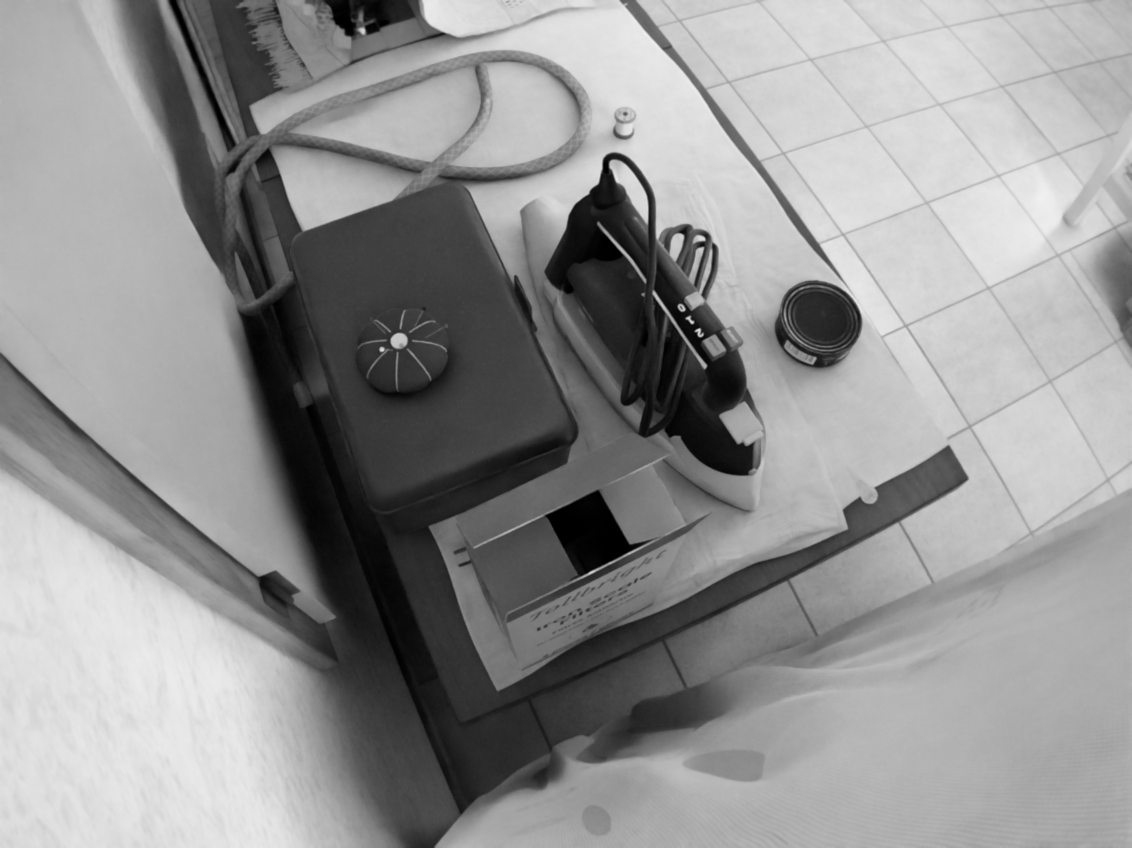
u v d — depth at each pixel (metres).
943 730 0.182
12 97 0.330
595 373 0.818
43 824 0.208
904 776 0.154
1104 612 0.190
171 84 1.220
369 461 0.699
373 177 0.966
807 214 1.860
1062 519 1.534
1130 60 2.165
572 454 0.815
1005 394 1.658
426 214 0.808
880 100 2.022
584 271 0.803
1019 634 0.241
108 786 0.267
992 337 1.718
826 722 0.249
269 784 0.457
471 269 0.779
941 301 1.758
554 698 1.424
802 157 1.933
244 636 0.552
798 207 1.869
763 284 0.895
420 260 0.785
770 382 0.839
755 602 1.490
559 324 0.848
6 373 0.288
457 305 0.763
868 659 0.467
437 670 0.730
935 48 2.120
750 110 2.001
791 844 0.145
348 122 1.006
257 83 1.045
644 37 1.063
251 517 0.567
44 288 0.315
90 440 0.359
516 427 0.711
